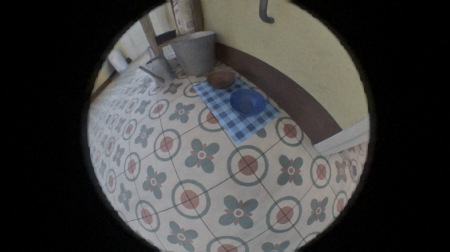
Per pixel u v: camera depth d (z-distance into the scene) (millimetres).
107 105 452
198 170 249
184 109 353
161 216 174
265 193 213
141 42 917
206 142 288
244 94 341
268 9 131
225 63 509
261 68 318
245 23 223
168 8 644
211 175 242
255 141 285
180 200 205
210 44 342
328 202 162
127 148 275
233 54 399
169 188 220
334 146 185
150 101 394
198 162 259
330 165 223
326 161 233
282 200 198
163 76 398
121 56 735
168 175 239
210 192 220
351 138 126
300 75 205
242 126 307
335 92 138
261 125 307
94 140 289
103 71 555
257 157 262
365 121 82
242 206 200
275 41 199
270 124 311
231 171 246
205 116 333
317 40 106
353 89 92
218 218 185
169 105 369
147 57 894
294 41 155
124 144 283
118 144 282
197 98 378
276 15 132
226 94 378
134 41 807
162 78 387
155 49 366
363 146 225
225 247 137
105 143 282
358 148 228
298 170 234
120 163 242
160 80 375
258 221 175
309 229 132
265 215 182
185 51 321
